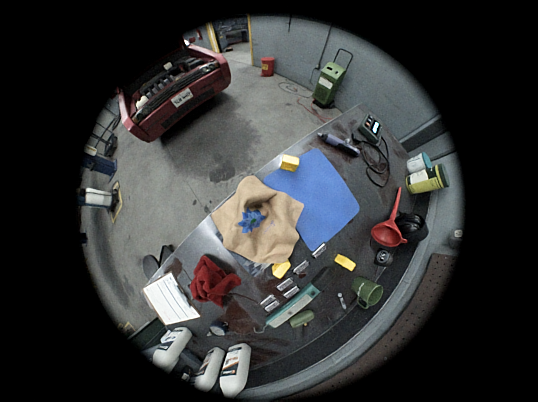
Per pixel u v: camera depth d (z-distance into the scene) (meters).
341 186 0.356
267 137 1.347
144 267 0.698
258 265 0.320
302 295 0.283
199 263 0.294
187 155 1.297
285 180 0.352
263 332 0.284
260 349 0.268
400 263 0.269
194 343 0.255
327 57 0.806
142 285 1.009
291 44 0.866
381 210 0.354
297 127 1.386
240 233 0.288
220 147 1.316
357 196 0.357
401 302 0.168
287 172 0.356
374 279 0.316
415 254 0.232
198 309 0.289
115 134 1.417
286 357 0.255
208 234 0.329
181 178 1.252
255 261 0.317
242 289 0.309
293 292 0.300
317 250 0.319
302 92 1.527
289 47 0.936
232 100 1.454
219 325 0.263
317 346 0.242
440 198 0.215
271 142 1.337
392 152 0.401
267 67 1.378
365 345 0.145
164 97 0.725
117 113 1.510
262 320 0.293
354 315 0.266
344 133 0.394
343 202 0.349
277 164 0.363
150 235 1.136
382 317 0.183
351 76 0.852
